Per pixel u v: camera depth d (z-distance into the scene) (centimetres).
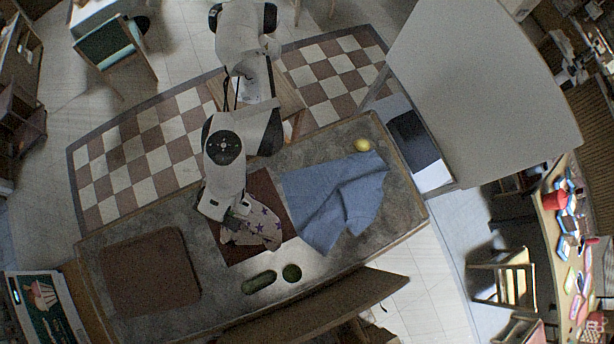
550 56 264.4
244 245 98.9
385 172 108.7
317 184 107.5
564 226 135.3
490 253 208.6
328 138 113.2
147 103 214.8
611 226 191.9
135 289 88.6
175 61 228.2
